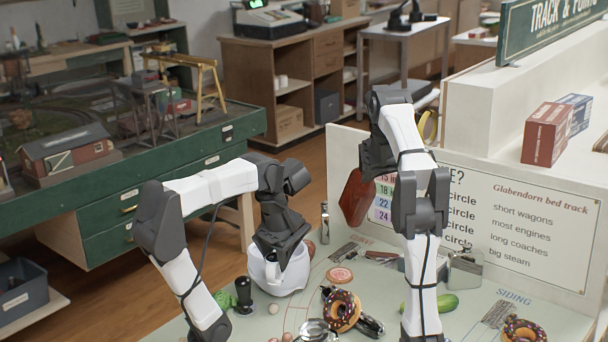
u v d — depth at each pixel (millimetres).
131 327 2745
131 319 2800
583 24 1936
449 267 1460
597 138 1526
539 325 1300
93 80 3758
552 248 1382
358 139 1667
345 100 5451
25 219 2140
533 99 1589
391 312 1418
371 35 4940
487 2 8675
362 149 1319
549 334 1325
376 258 1617
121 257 3330
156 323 2763
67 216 2367
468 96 1417
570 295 1394
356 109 5344
